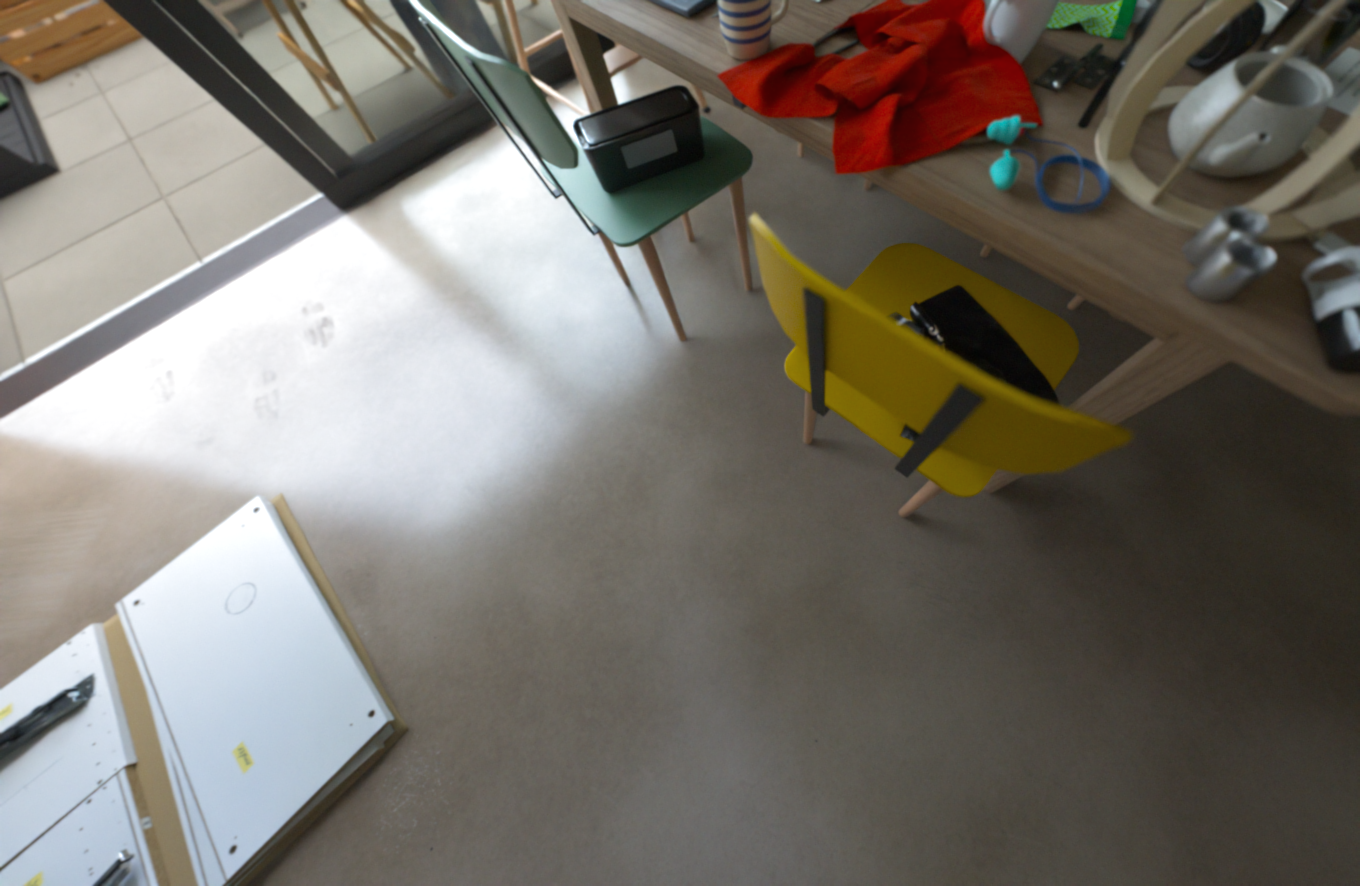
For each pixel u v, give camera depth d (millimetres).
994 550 1057
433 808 915
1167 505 1075
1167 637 960
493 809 908
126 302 1593
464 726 973
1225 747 876
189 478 1276
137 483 1280
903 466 667
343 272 1588
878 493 1132
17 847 914
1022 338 778
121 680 1055
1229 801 842
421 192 1747
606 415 1276
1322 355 414
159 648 1044
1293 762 860
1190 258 466
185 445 1324
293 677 999
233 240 1699
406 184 1774
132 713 1024
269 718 967
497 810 907
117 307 1586
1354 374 404
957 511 1100
